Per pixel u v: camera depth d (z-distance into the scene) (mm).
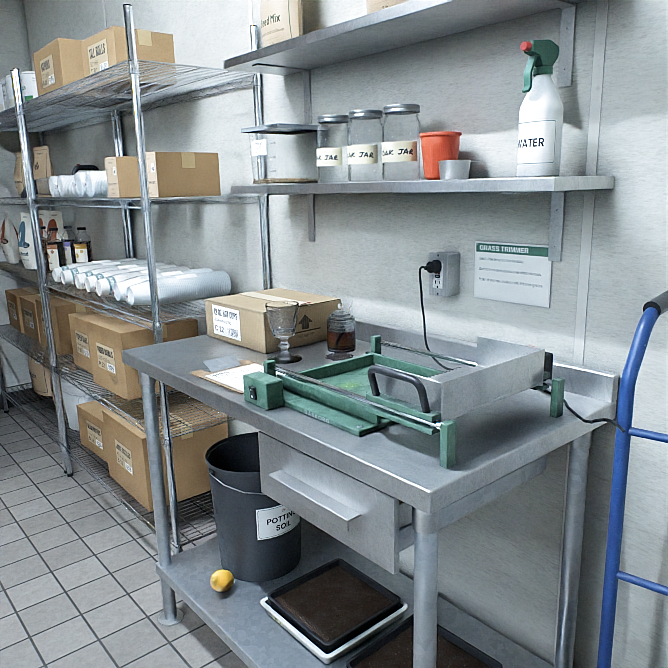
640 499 1321
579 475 1343
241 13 2105
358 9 1698
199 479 2508
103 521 2643
